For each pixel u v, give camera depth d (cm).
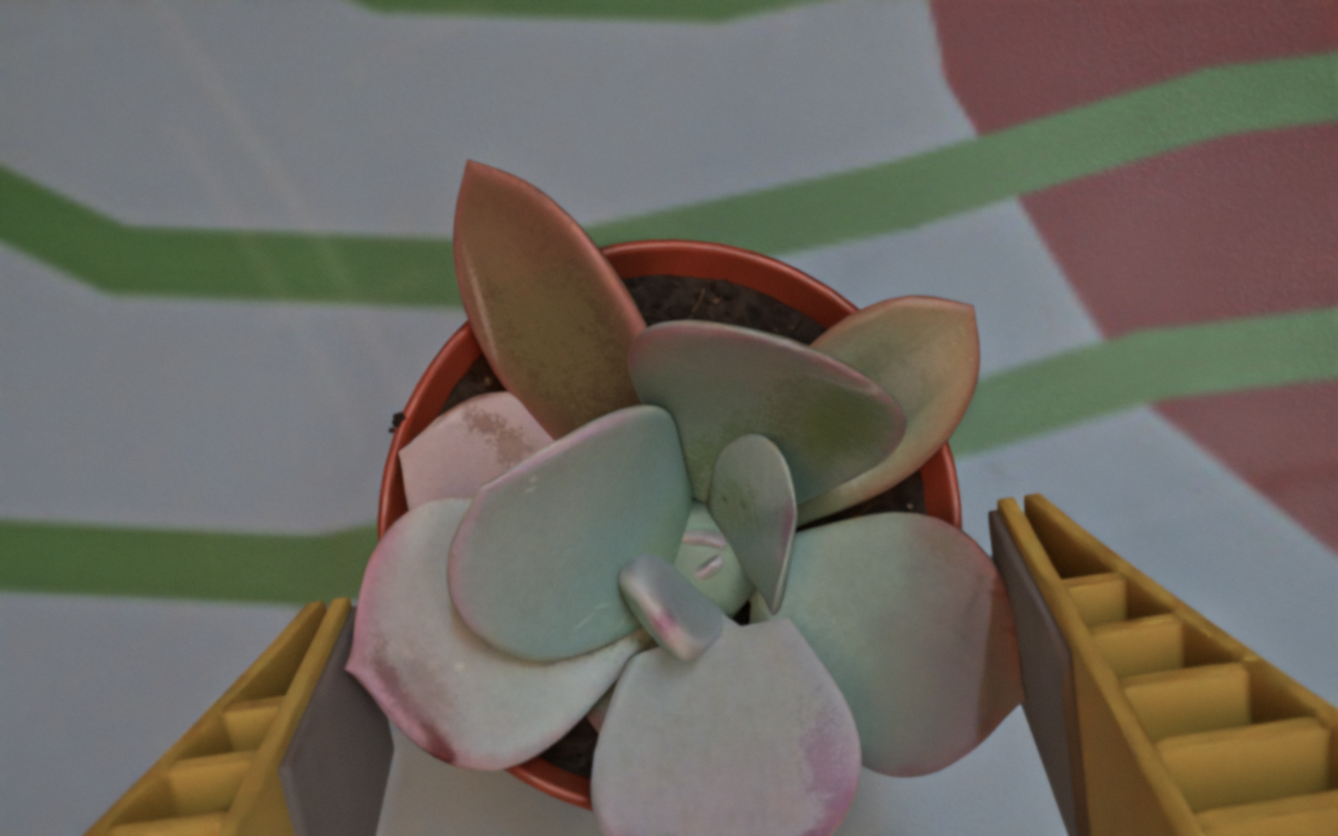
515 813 27.0
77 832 27.4
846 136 27.8
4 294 28.3
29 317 28.3
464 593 16.2
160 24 28.7
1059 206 27.5
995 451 27.2
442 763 27.2
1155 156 27.5
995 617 17.0
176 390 28.0
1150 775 12.1
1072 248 27.5
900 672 17.6
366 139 28.3
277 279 28.1
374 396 27.8
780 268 18.9
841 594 18.0
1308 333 27.1
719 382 16.5
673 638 16.9
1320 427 27.0
